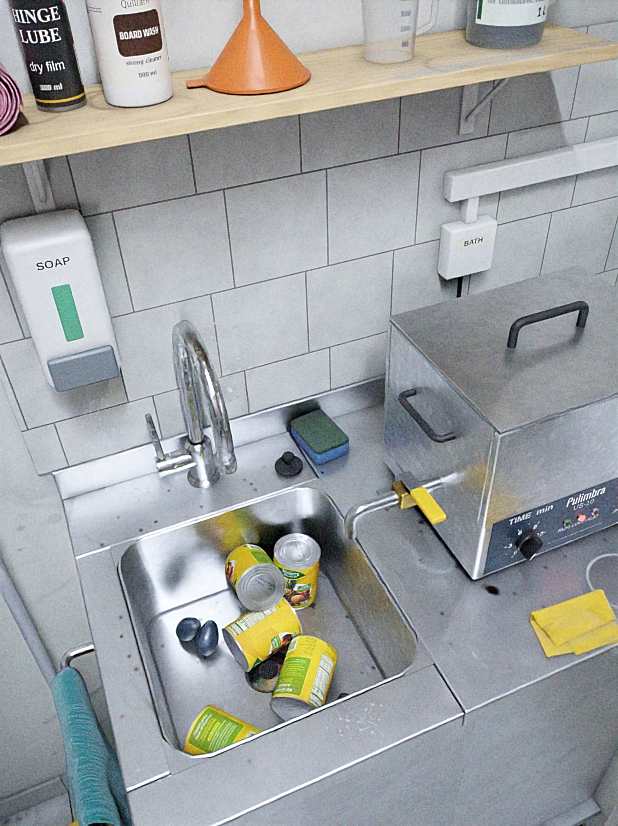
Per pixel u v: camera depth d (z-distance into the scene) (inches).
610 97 43.85
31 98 31.16
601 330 37.42
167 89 29.82
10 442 42.08
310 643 41.63
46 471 43.83
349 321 46.20
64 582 50.53
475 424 33.59
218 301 41.51
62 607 51.94
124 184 35.47
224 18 33.19
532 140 43.47
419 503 36.35
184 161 35.96
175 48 33.12
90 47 31.76
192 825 30.38
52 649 54.19
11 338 37.90
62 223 33.30
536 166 43.50
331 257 42.77
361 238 42.81
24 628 44.15
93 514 44.31
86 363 36.11
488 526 35.93
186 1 32.17
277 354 45.48
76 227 32.95
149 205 36.59
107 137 27.78
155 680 39.39
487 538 36.57
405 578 39.70
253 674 43.41
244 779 31.75
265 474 46.40
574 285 41.00
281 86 30.35
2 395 40.09
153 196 36.39
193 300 40.83
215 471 46.10
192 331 35.16
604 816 58.28
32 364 39.26
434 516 35.55
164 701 41.78
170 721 41.17
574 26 40.49
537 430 32.74
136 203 36.27
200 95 30.52
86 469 44.63
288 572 44.65
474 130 41.47
